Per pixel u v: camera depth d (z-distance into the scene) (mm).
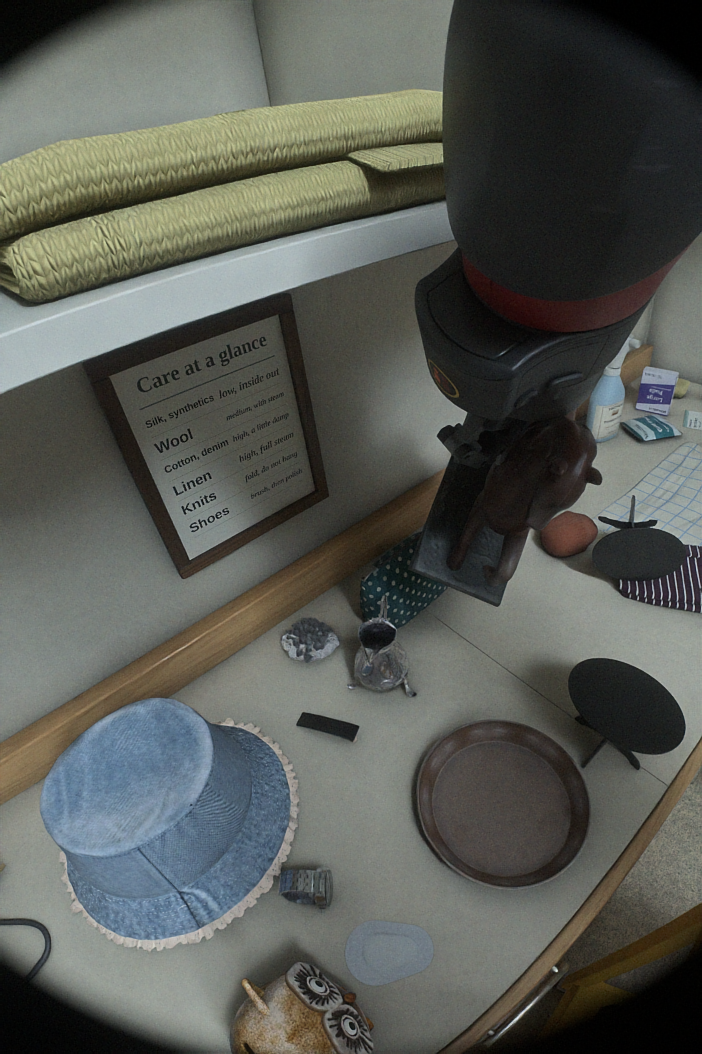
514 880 429
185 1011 375
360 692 631
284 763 563
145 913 419
